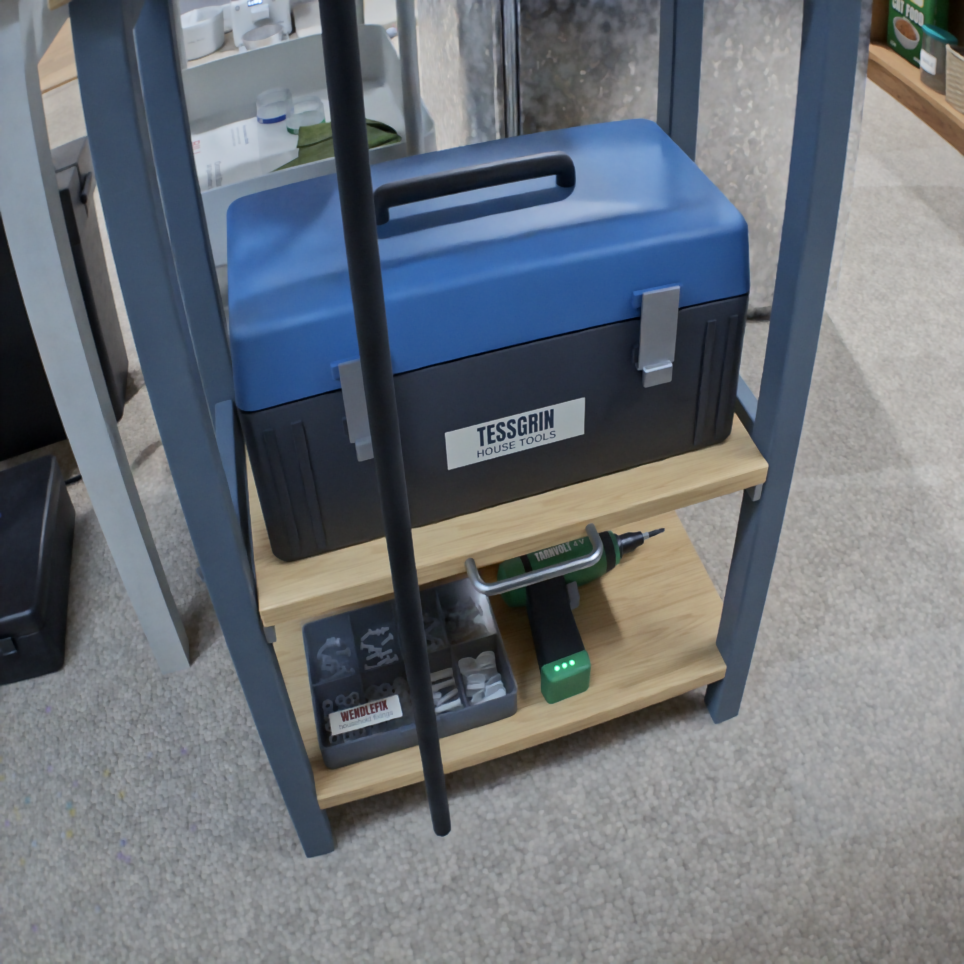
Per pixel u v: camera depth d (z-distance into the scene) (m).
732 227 0.613
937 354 1.369
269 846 0.855
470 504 0.677
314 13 2.640
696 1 0.700
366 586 0.647
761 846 0.836
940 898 0.765
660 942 0.777
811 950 0.754
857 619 1.018
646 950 0.773
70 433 0.777
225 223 0.837
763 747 0.913
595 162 0.680
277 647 0.912
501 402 0.631
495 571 0.972
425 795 0.895
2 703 0.963
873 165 1.857
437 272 0.577
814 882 0.802
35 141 0.609
